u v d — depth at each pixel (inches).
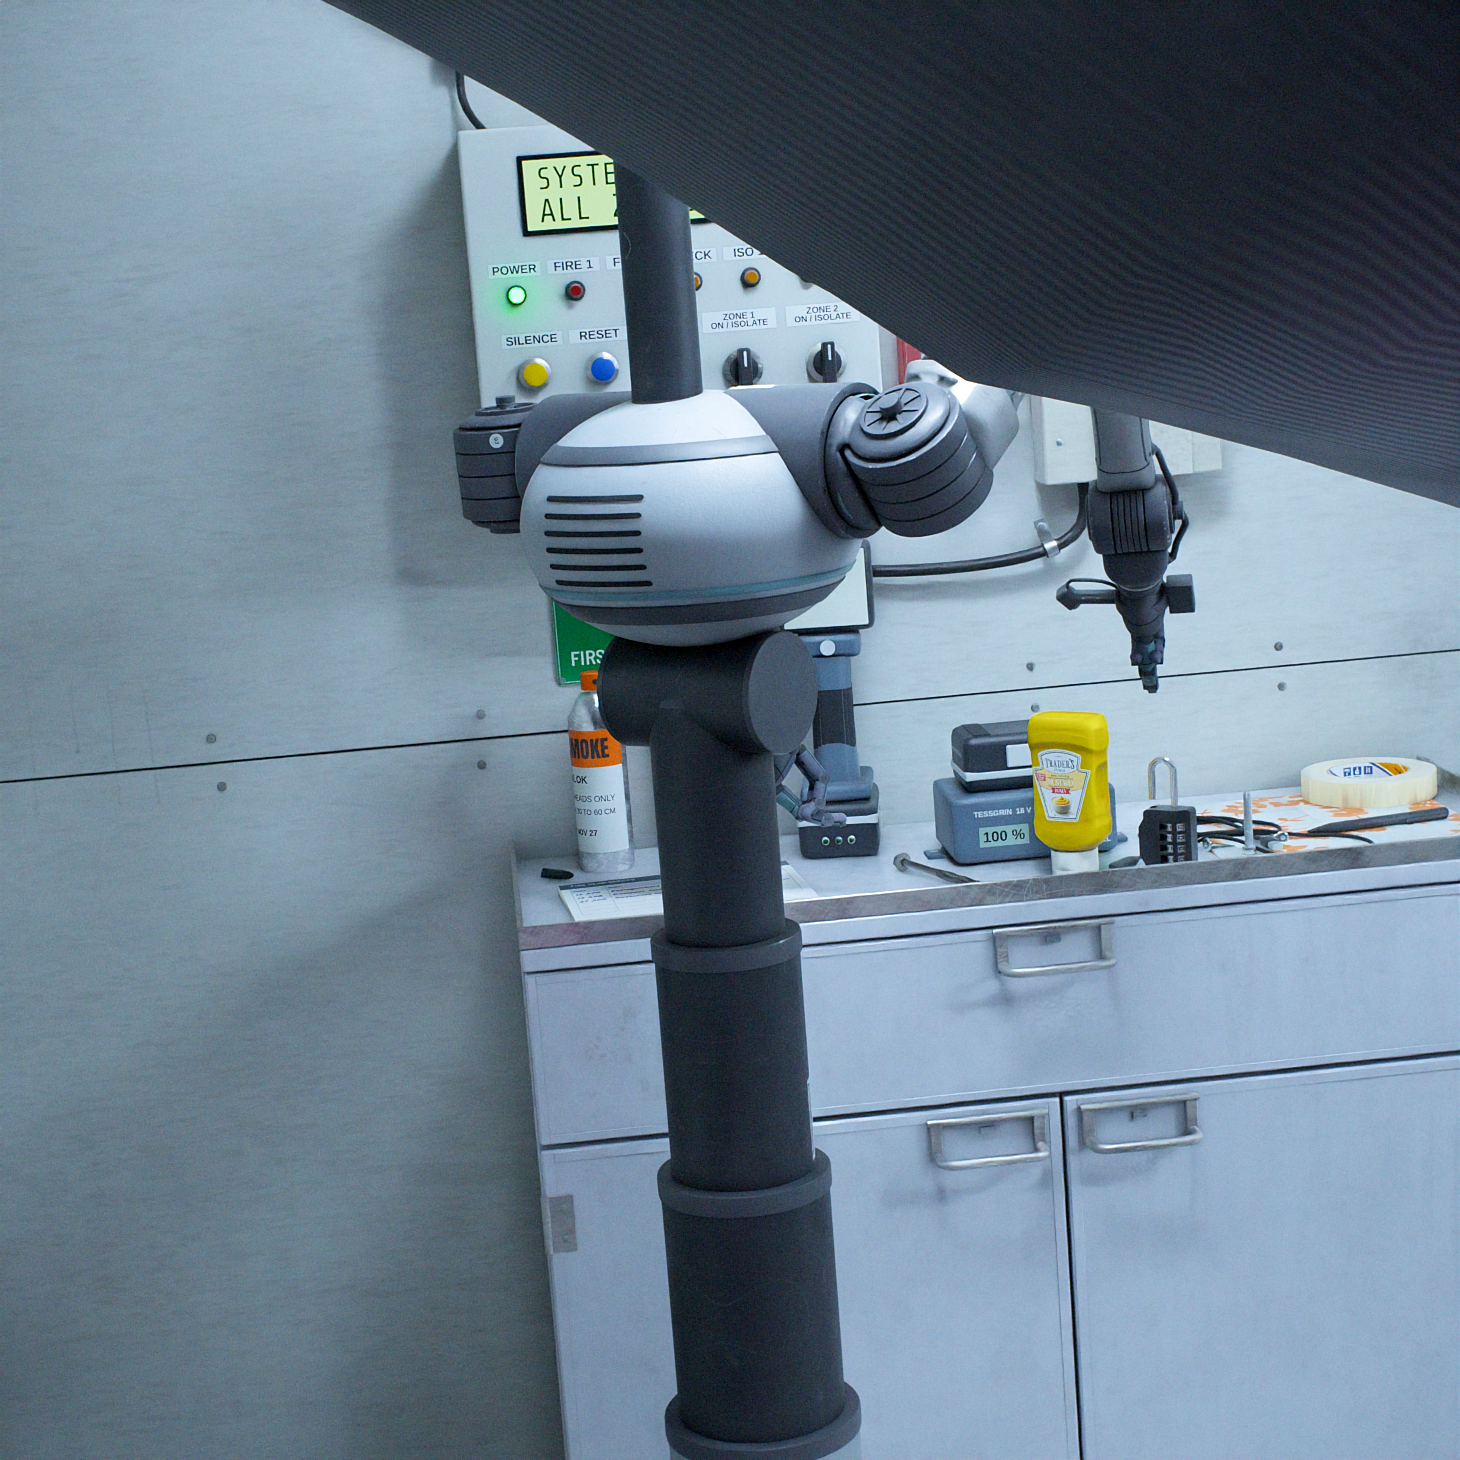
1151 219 6.16
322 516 101.47
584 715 99.92
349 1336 106.80
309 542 101.58
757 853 78.41
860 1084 92.34
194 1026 104.16
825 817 93.35
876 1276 93.53
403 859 103.89
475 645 102.82
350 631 102.27
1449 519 105.76
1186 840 93.73
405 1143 105.74
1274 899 92.99
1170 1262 94.51
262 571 101.58
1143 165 5.96
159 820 102.73
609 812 100.41
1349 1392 95.99
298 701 102.51
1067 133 6.04
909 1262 93.57
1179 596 85.65
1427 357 6.20
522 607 102.76
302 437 100.92
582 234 95.63
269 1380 106.78
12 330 99.26
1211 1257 94.63
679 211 75.33
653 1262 92.66
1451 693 106.94
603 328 96.22
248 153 99.05
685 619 74.80
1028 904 91.79
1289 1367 95.60
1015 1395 94.76
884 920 91.39
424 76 99.22
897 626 104.31
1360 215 5.71
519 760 103.71
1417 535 105.74
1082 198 6.26
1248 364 6.93
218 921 103.58
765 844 78.62
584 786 100.37
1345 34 5.09
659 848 79.38
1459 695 106.99
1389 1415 96.28
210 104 98.64
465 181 94.94
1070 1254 94.46
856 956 91.59
